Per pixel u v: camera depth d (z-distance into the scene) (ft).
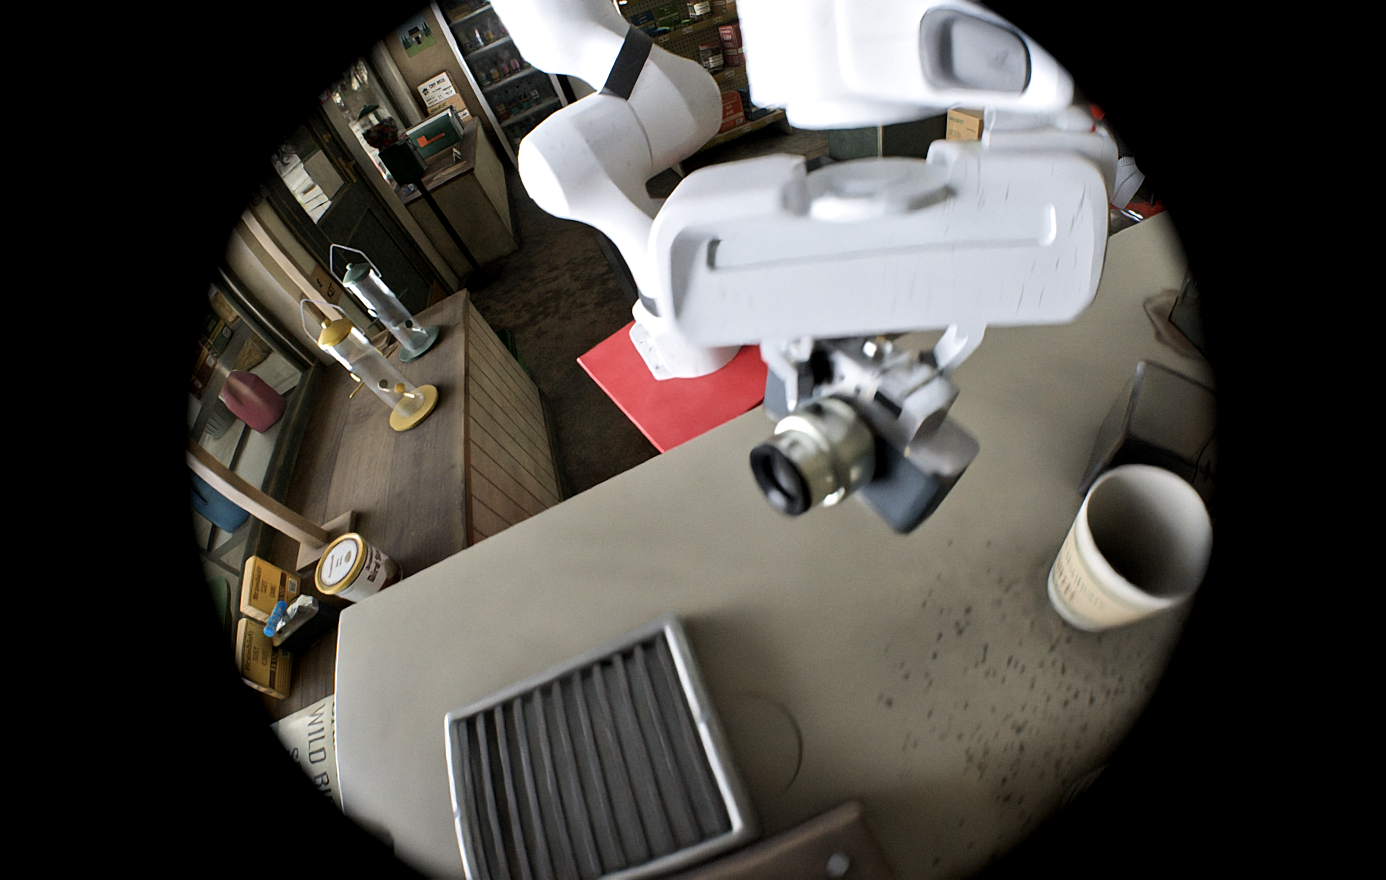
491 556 1.371
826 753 0.858
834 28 0.371
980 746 0.788
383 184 7.751
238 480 2.423
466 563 1.380
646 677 0.977
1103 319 1.283
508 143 12.915
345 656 1.285
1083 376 1.191
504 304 8.556
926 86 0.359
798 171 0.622
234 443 8.928
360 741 1.102
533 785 0.891
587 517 1.363
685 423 2.157
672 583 1.167
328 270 4.968
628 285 7.685
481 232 9.401
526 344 7.478
